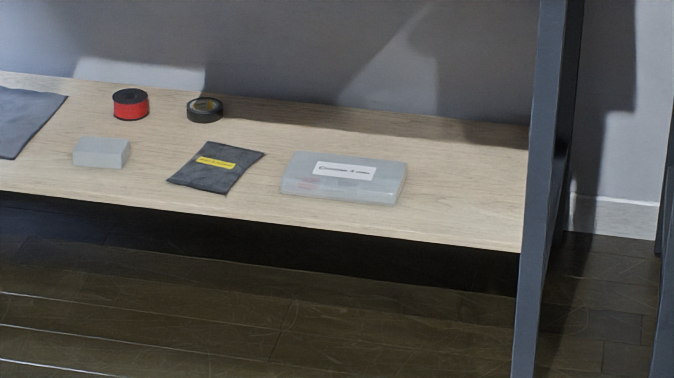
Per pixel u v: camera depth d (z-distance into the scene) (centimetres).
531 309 189.9
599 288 232.6
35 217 251.1
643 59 230.6
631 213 243.6
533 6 230.4
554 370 213.9
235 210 213.4
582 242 244.5
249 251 241.8
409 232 208.5
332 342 219.8
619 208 243.6
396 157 227.3
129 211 252.9
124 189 218.4
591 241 244.8
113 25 249.0
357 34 239.6
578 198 244.4
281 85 247.4
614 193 243.3
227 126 236.1
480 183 220.3
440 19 235.0
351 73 243.3
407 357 216.6
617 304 228.7
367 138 232.7
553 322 224.5
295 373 213.2
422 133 234.2
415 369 214.1
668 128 235.4
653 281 234.4
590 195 244.1
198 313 226.3
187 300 229.4
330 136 233.3
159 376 212.5
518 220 211.0
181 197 216.4
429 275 235.7
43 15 251.1
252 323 224.0
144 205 216.5
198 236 245.9
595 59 232.4
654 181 240.5
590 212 245.2
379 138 232.7
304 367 214.5
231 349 218.2
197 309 227.2
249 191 218.0
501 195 217.2
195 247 242.9
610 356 217.0
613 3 227.2
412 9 235.2
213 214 214.5
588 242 244.5
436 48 237.6
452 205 214.6
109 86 248.8
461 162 225.9
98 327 223.0
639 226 244.4
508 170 223.8
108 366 214.5
